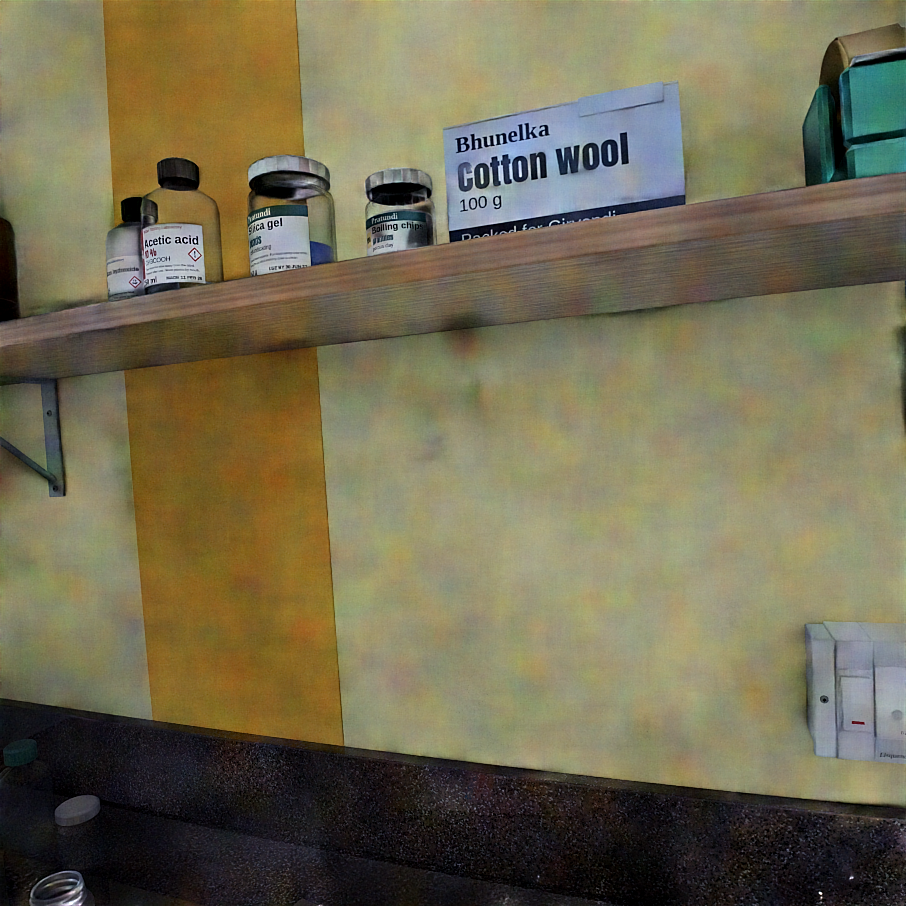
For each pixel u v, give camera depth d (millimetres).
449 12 579
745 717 525
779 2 489
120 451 738
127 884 602
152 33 692
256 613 682
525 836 574
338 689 653
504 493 585
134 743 728
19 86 767
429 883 585
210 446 691
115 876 614
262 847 651
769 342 505
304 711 668
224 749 684
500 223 424
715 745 534
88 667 774
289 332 546
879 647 449
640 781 557
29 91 761
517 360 575
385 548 629
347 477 639
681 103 518
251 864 625
